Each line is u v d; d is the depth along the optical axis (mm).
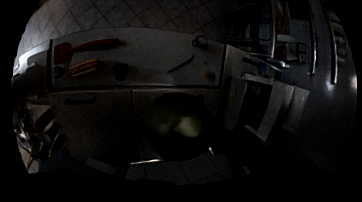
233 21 1203
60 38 182
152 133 80
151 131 80
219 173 511
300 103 526
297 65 778
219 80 602
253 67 665
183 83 492
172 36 400
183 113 77
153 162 524
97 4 653
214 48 494
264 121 490
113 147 61
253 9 851
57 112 236
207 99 522
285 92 378
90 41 253
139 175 445
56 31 457
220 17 1344
